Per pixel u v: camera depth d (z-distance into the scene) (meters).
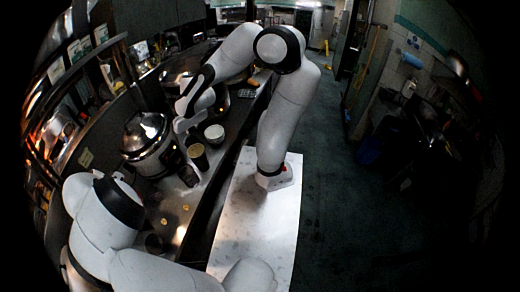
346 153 1.883
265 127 0.489
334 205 1.439
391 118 1.106
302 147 1.930
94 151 0.527
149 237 0.463
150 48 2.313
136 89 0.772
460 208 0.975
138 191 0.658
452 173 0.912
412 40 0.716
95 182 0.131
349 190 1.543
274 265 0.544
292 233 0.644
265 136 0.490
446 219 0.995
